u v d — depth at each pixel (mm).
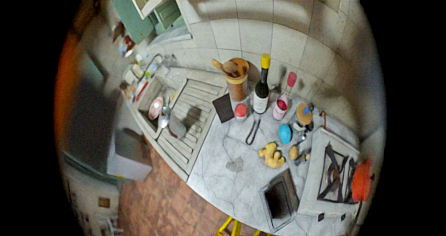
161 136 601
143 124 698
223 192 390
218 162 449
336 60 166
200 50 584
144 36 670
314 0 101
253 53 431
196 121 581
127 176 1056
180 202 1168
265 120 468
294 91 444
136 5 154
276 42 323
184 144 535
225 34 421
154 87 985
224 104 411
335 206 122
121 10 318
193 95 660
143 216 1113
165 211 1133
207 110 583
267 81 516
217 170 436
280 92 502
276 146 406
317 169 242
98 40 515
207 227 960
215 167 443
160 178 1384
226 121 518
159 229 994
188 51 638
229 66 302
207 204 1099
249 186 374
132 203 1256
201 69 744
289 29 247
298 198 280
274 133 432
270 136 432
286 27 250
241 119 469
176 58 768
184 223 1022
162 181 1355
